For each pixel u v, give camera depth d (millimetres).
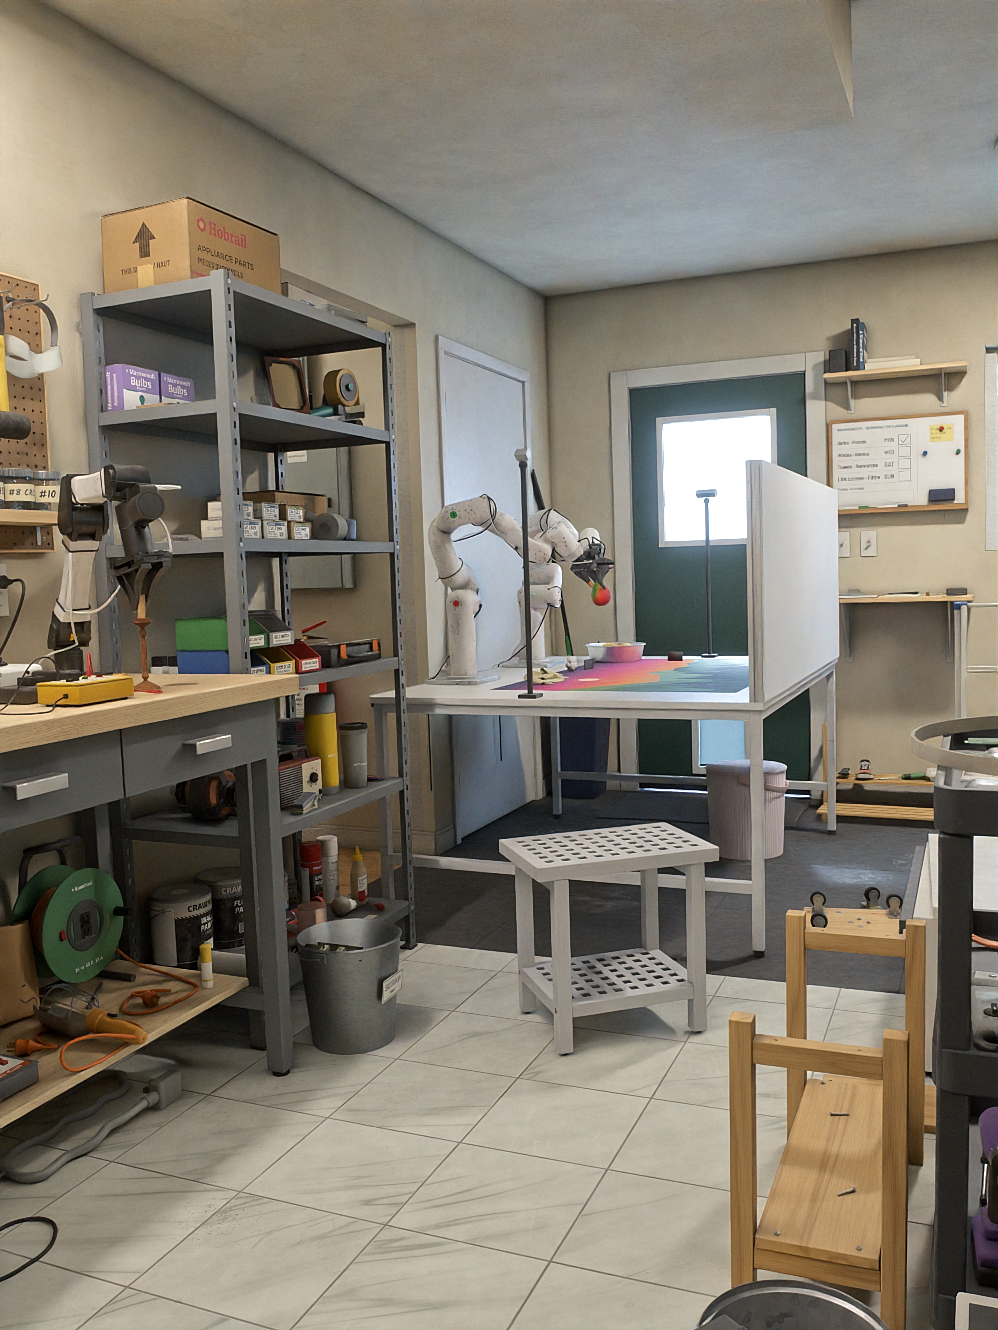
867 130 3565
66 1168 2151
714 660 4578
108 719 1950
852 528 5180
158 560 2179
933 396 4994
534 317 5530
